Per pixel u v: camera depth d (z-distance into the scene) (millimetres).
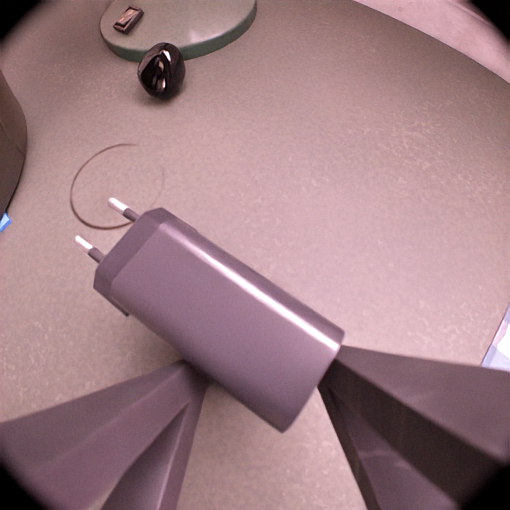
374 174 181
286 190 179
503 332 143
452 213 170
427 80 210
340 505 121
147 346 150
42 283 164
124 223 175
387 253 162
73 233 174
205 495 125
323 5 249
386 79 211
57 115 211
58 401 141
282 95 207
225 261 75
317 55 222
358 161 184
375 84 209
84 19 262
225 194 179
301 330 68
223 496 124
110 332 153
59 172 191
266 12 246
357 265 161
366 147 188
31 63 241
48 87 225
